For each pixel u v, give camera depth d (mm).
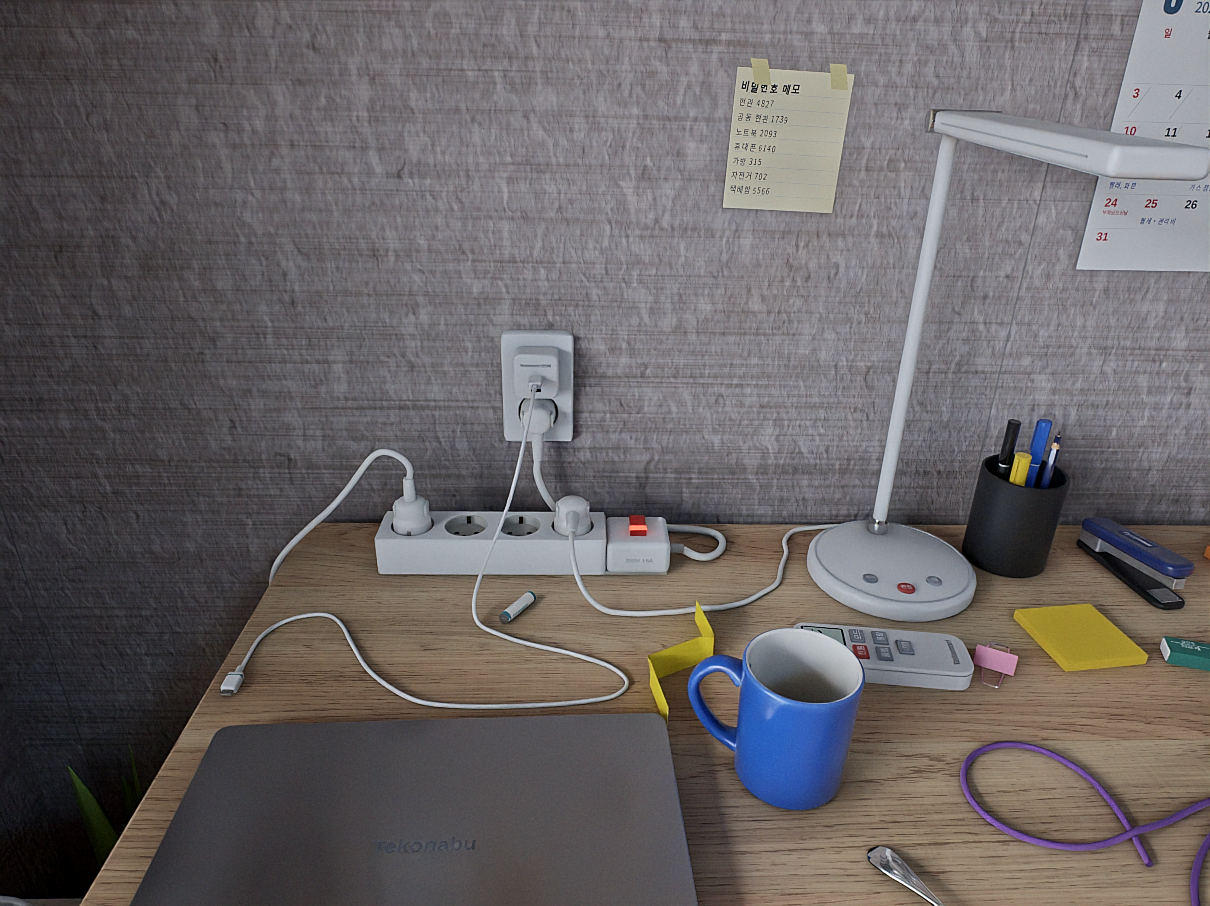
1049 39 728
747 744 556
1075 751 613
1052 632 728
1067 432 896
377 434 869
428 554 790
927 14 717
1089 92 748
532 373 801
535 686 663
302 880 482
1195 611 777
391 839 509
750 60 728
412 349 831
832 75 734
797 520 932
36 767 1052
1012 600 787
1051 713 649
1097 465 915
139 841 523
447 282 803
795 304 824
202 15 698
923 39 725
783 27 717
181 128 735
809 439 889
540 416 824
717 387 859
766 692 524
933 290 823
